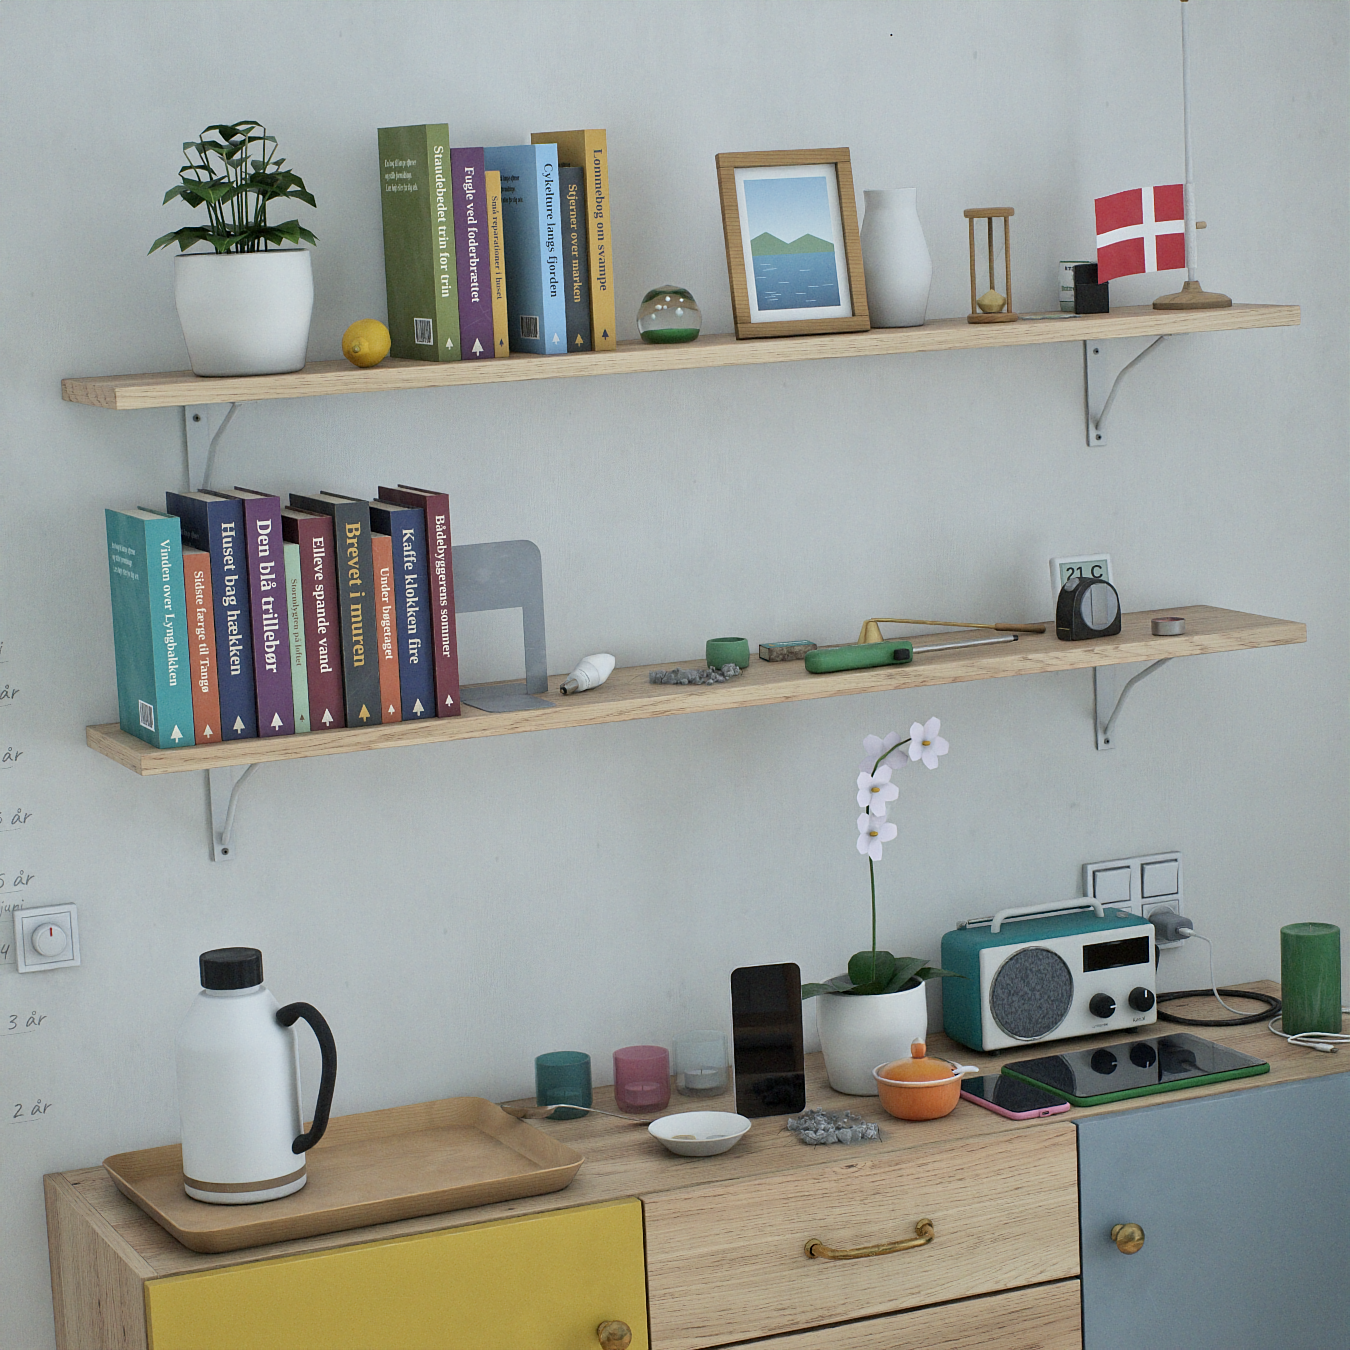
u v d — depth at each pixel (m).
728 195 3.675
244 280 3.399
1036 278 3.987
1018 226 3.970
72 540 3.568
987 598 4.011
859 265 3.714
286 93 3.604
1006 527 4.010
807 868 3.958
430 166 3.494
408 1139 3.686
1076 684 4.073
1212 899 4.185
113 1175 3.526
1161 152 4.035
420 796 3.756
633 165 3.770
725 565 3.871
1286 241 4.118
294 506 3.591
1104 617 3.888
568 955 3.850
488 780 3.786
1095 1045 3.958
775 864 3.940
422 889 3.770
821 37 3.842
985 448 3.987
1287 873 4.225
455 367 3.481
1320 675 4.210
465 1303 3.393
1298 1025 3.950
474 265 3.529
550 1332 3.434
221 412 3.616
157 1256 3.339
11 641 3.555
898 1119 3.694
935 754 3.843
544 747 3.808
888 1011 3.760
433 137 3.492
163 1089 3.678
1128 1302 3.707
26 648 3.562
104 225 3.543
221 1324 3.293
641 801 3.863
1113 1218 3.687
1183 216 3.918
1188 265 3.925
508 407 3.744
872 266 3.764
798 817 3.945
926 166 3.913
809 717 3.936
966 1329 3.629
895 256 3.757
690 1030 3.922
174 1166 3.607
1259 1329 3.781
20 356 3.524
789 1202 3.526
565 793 3.825
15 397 3.527
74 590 3.575
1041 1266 3.657
